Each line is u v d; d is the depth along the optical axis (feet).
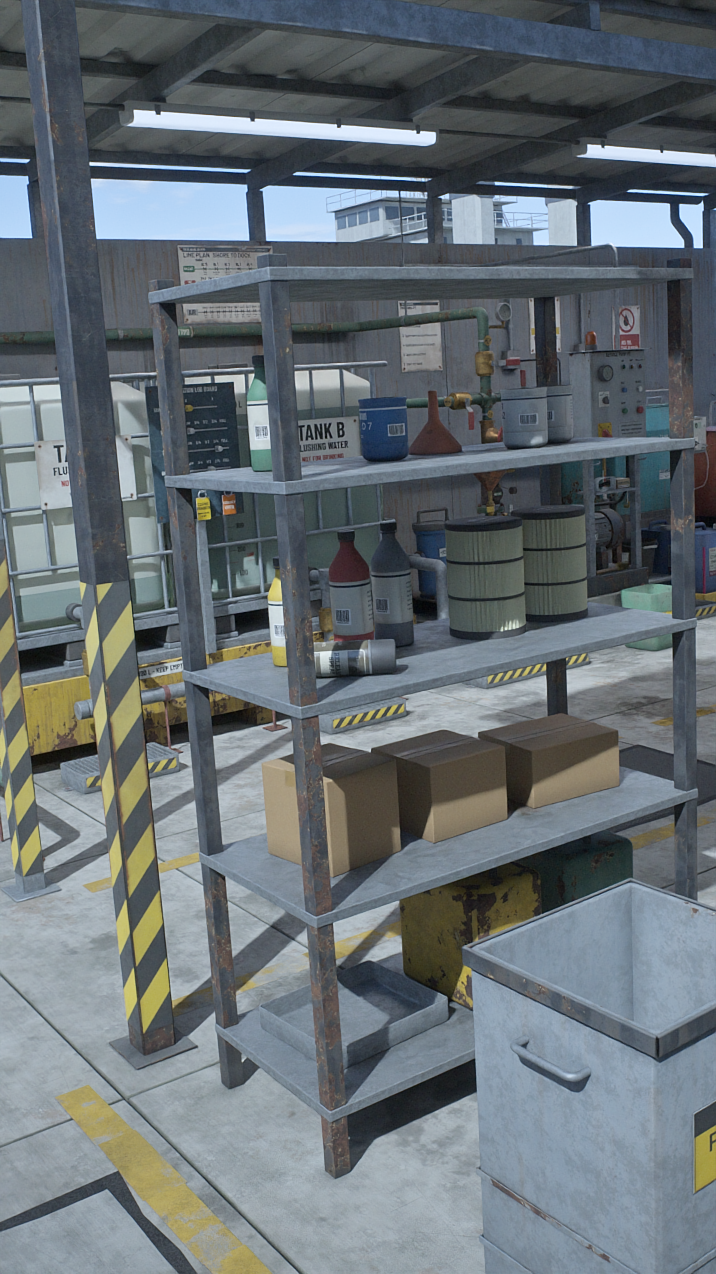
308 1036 8.133
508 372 25.540
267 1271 6.873
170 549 17.512
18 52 15.268
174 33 15.219
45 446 15.891
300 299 8.138
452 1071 8.779
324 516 18.553
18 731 12.123
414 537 24.714
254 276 6.707
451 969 8.704
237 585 17.885
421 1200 7.405
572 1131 5.796
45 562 16.207
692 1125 5.504
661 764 15.267
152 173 21.326
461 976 8.626
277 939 11.067
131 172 21.112
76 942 11.247
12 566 15.964
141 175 21.250
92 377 8.300
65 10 7.882
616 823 8.667
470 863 7.972
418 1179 7.604
